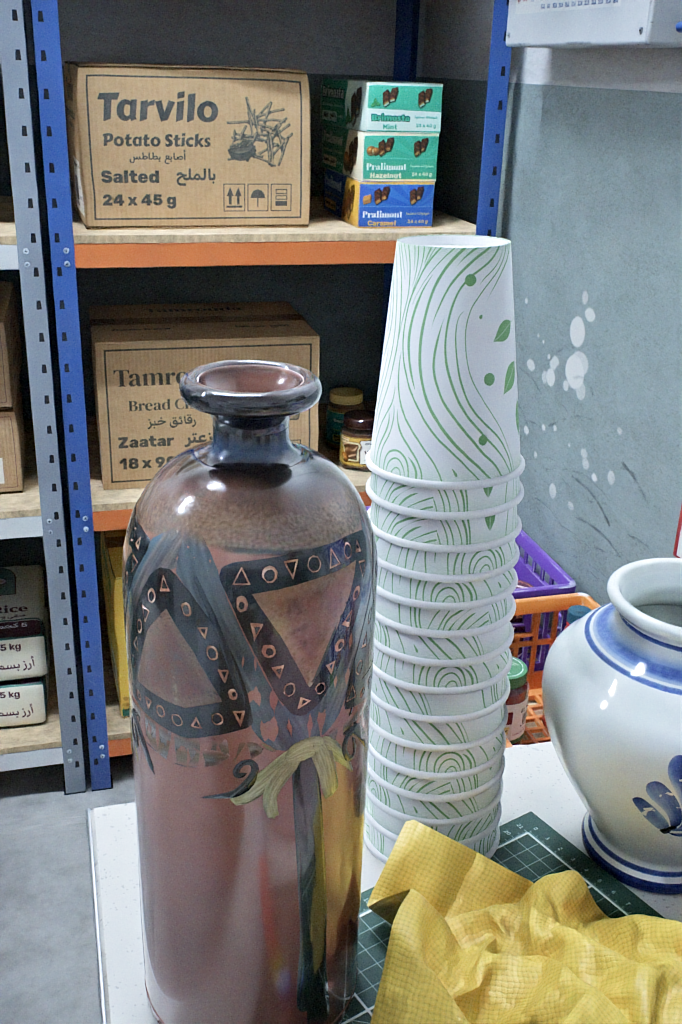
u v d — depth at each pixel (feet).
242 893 1.370
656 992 1.505
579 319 5.056
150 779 1.366
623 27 3.992
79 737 6.234
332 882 1.429
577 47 4.633
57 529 5.691
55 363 6.977
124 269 6.860
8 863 5.819
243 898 1.373
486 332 1.557
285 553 1.208
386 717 1.804
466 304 1.537
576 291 5.075
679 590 1.875
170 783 1.336
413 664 1.732
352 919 1.517
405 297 1.569
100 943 1.727
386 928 1.755
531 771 2.174
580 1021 1.406
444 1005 1.456
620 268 4.668
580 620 1.885
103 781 6.399
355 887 1.501
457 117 6.349
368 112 5.438
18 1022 4.867
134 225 5.353
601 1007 1.440
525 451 5.773
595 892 1.847
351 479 6.171
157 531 1.238
